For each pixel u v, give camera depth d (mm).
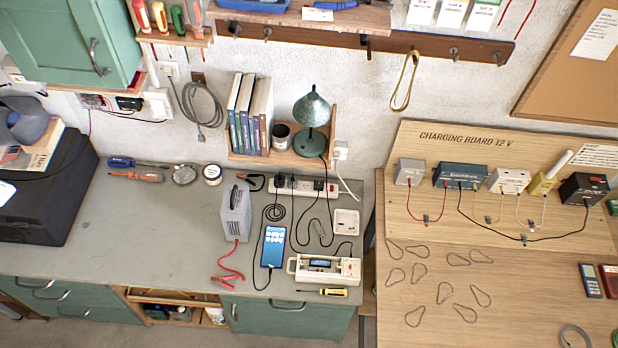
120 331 2054
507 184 1577
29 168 1419
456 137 1446
